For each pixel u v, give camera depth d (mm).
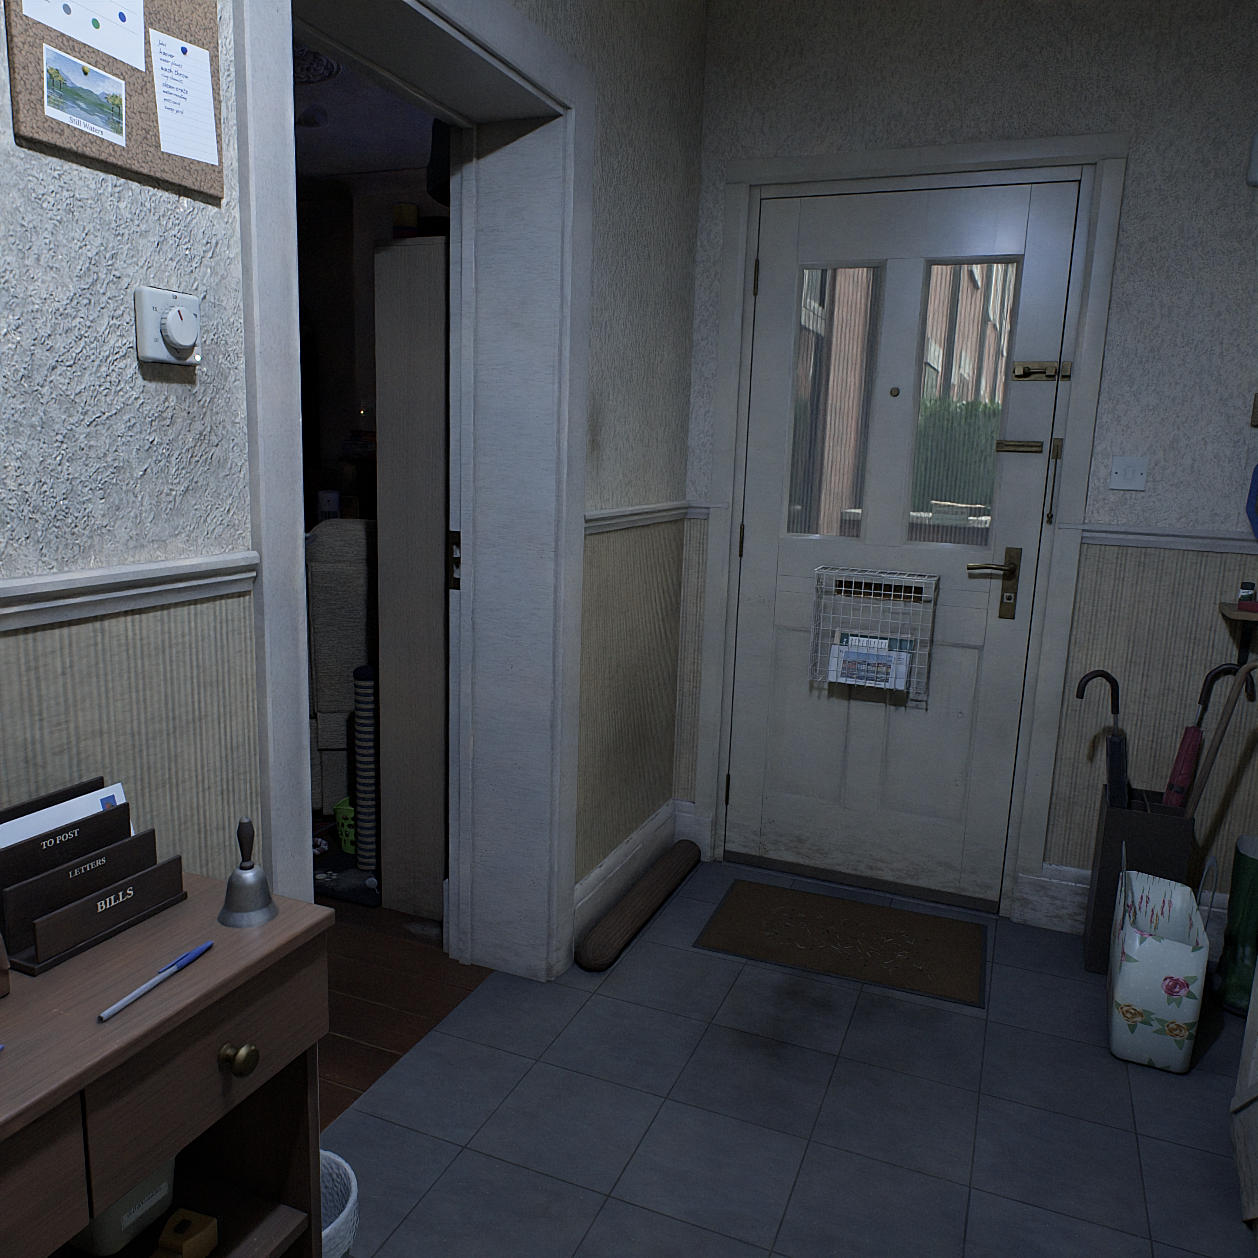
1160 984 2177
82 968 986
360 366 6056
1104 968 2613
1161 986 2176
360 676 2930
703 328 2991
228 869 1422
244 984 1021
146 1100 915
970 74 2615
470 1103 2023
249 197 1306
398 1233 1687
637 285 2575
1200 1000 2163
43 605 1097
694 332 3003
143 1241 1151
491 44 1803
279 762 1462
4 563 1065
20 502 1074
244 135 1294
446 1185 1799
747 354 2953
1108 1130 2011
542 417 2242
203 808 1365
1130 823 2533
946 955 2678
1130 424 2603
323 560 3091
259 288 1331
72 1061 842
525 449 2271
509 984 2470
